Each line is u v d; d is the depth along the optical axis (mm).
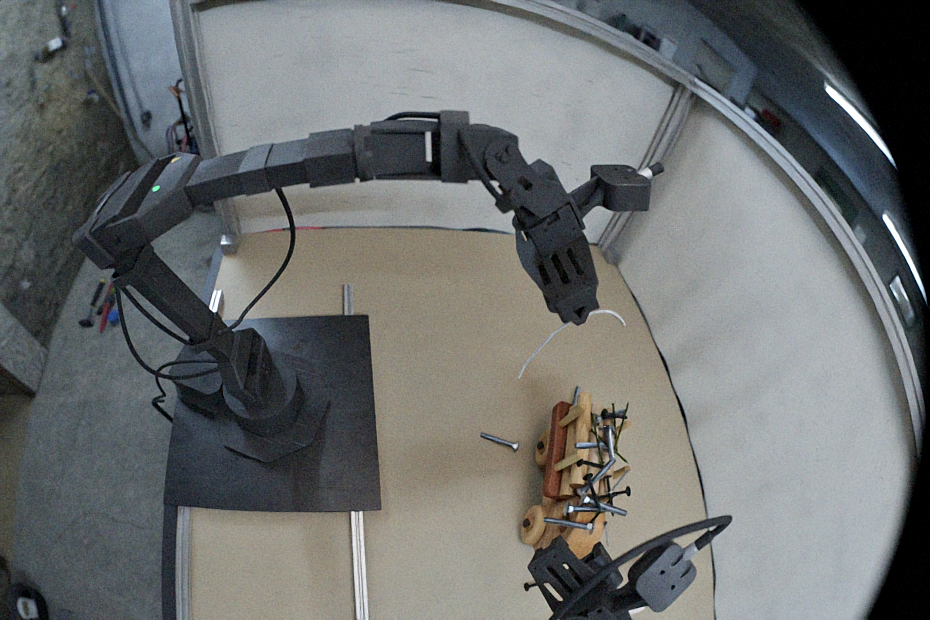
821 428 234
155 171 254
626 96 519
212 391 570
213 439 583
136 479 1211
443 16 440
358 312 764
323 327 709
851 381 161
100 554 1027
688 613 411
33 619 774
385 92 593
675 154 574
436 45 498
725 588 393
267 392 542
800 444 287
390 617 471
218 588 476
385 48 505
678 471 589
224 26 421
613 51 432
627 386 699
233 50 471
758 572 313
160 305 346
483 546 533
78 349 1500
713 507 514
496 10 412
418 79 567
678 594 153
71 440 1255
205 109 539
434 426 642
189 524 520
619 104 544
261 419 524
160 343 1540
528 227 261
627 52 420
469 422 648
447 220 905
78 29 1044
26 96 893
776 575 256
